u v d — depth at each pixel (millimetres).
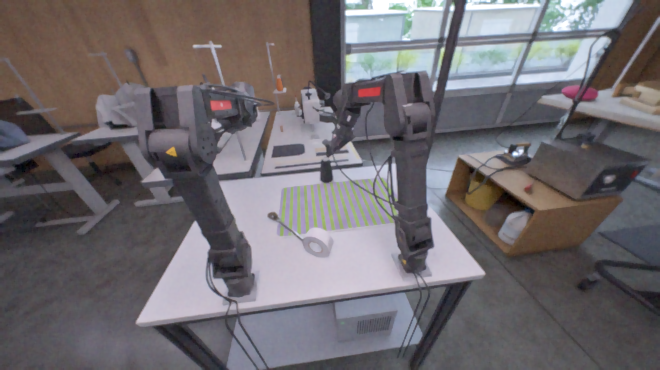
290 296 511
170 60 2432
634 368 953
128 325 1211
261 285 538
